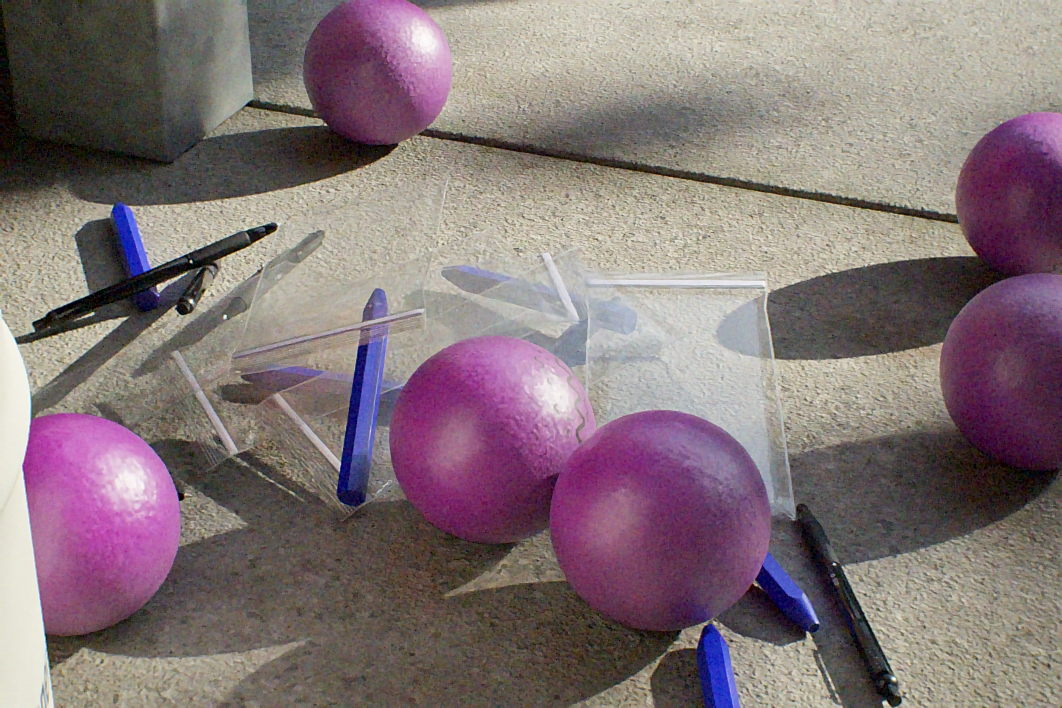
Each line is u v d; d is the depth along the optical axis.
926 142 1.320
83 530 0.834
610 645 0.880
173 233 1.210
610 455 0.851
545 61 1.435
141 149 1.291
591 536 0.845
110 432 0.862
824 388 1.061
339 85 1.264
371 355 0.998
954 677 0.862
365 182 1.269
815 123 1.346
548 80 1.407
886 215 1.231
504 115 1.356
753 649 0.878
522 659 0.872
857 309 1.132
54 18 1.271
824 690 0.855
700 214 1.232
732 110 1.364
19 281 1.159
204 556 0.935
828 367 1.079
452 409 0.894
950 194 1.255
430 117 1.290
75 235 1.207
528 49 1.454
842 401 1.050
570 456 0.877
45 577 0.835
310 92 1.286
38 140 1.321
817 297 1.144
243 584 0.917
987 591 0.913
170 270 1.123
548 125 1.343
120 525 0.841
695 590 0.844
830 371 1.076
